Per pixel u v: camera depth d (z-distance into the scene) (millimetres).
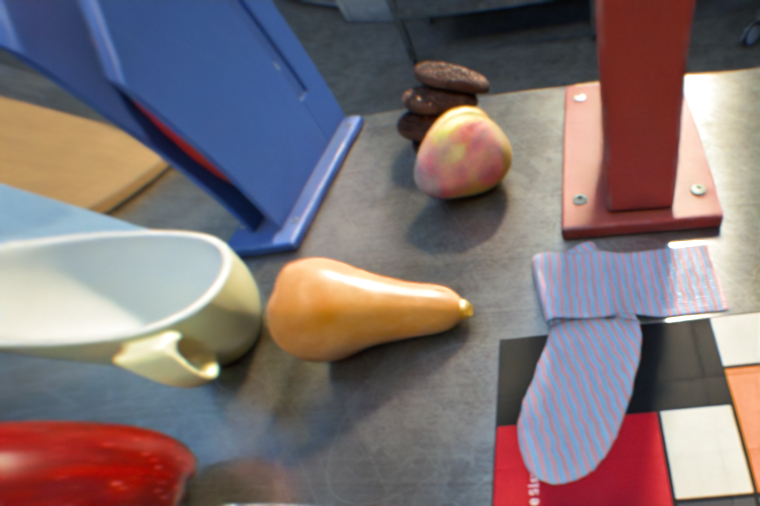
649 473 221
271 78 366
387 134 439
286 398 275
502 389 258
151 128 310
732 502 209
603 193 324
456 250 328
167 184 425
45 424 209
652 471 222
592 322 272
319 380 279
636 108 242
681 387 245
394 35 2679
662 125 251
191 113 303
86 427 211
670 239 307
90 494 197
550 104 428
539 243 321
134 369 228
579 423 238
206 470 254
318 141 409
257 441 260
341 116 448
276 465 250
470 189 335
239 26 354
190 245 288
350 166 415
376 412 261
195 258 296
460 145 309
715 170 342
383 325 255
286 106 374
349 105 2254
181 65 309
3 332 259
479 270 314
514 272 309
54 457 198
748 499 209
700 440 227
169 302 303
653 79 227
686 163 332
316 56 2599
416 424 253
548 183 358
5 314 267
